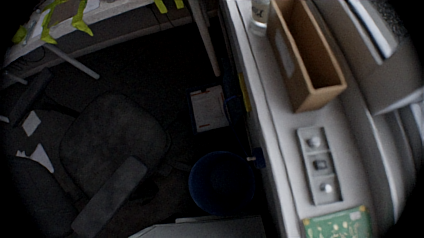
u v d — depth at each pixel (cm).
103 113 78.8
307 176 20.9
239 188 101.0
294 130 23.2
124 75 139.7
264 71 26.4
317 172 21.0
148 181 73.7
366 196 19.3
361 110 19.3
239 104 84.9
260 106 25.5
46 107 71.3
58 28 60.1
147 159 69.8
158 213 104.9
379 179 17.7
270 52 27.1
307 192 20.8
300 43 24.3
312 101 19.5
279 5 22.7
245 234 52.6
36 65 155.7
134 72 138.7
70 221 57.2
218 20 139.3
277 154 23.2
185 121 119.1
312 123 23.1
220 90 120.2
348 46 19.8
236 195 100.1
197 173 85.9
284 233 22.1
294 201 21.1
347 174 20.5
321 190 20.2
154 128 73.6
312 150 21.9
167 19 137.7
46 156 131.5
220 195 100.6
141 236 62.8
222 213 73.5
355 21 17.6
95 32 136.2
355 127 21.0
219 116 115.1
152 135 72.1
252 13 27.3
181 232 63.5
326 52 18.4
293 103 22.9
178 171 110.3
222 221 71.5
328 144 21.2
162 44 142.0
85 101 139.7
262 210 95.9
